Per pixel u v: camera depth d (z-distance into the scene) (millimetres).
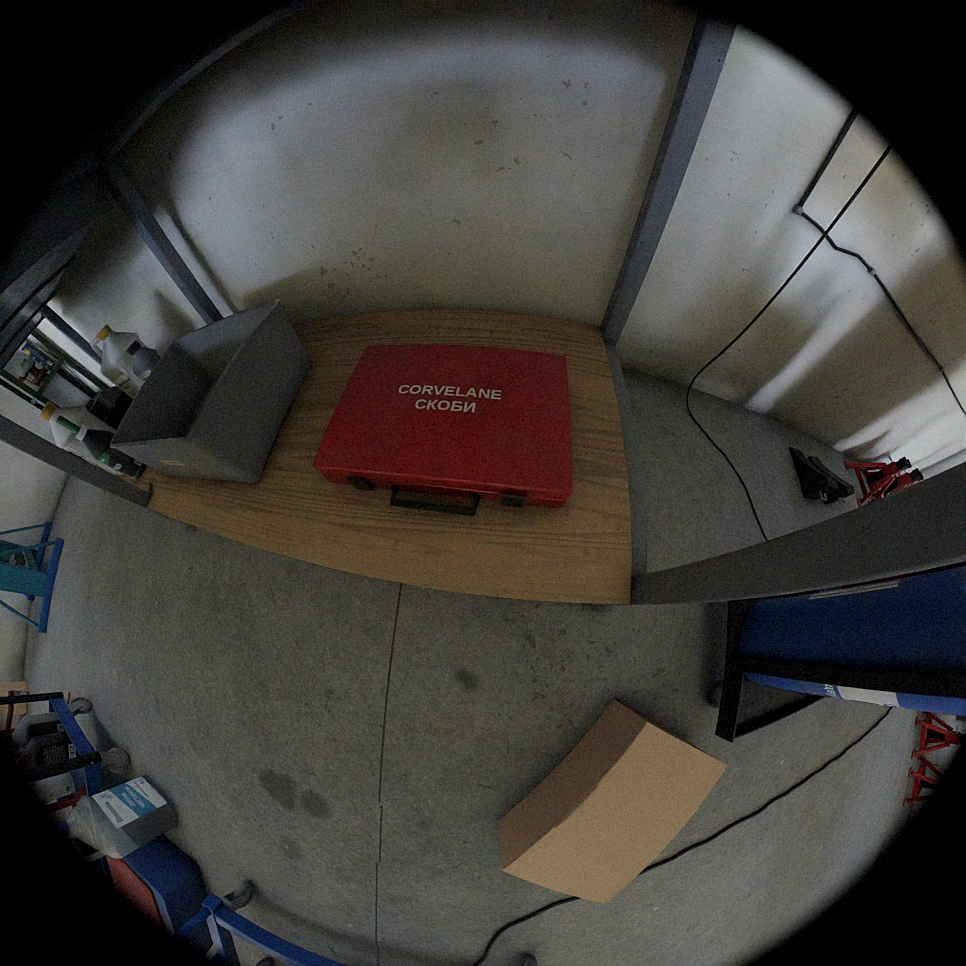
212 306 436
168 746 279
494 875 246
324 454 337
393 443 341
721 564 176
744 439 627
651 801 227
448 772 361
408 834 292
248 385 324
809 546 94
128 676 331
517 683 432
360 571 342
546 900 202
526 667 443
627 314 445
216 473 349
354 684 424
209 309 431
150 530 520
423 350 404
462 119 188
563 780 313
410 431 347
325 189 286
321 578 498
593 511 370
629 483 406
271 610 467
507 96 147
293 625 459
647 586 293
